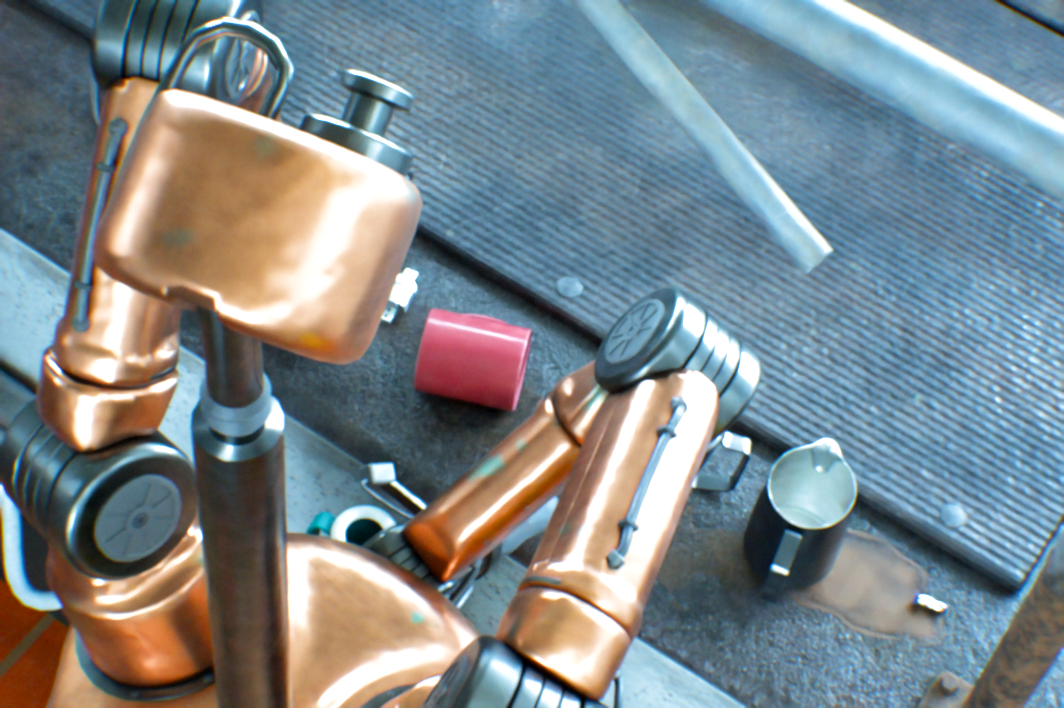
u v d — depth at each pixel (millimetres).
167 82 1114
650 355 1543
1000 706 1800
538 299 2160
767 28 1474
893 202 2267
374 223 1053
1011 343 2175
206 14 1368
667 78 1480
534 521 1822
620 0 2401
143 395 1449
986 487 2073
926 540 2054
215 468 1192
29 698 2682
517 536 1814
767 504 1945
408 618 1629
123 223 1057
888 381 2135
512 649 1421
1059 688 1974
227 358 1115
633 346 1567
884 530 2057
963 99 1424
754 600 2002
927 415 2115
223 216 1038
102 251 1065
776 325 2162
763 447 2099
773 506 1934
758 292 2184
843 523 1941
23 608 2753
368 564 1659
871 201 2265
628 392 1549
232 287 1036
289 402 2092
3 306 2331
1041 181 1420
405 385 2106
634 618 1450
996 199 2282
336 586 1638
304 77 2298
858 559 2035
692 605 1993
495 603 2116
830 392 2121
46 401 1456
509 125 2283
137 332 1427
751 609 1996
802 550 1952
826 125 2321
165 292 1045
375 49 2329
